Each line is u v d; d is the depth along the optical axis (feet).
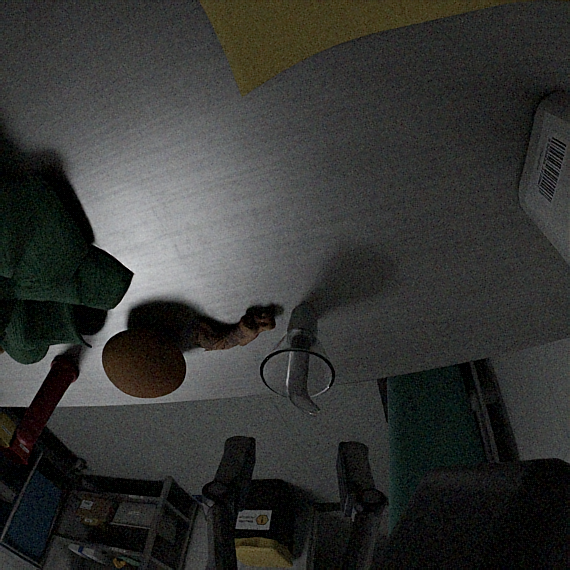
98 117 0.802
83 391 1.405
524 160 0.749
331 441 6.327
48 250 0.914
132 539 7.994
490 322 1.008
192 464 7.358
